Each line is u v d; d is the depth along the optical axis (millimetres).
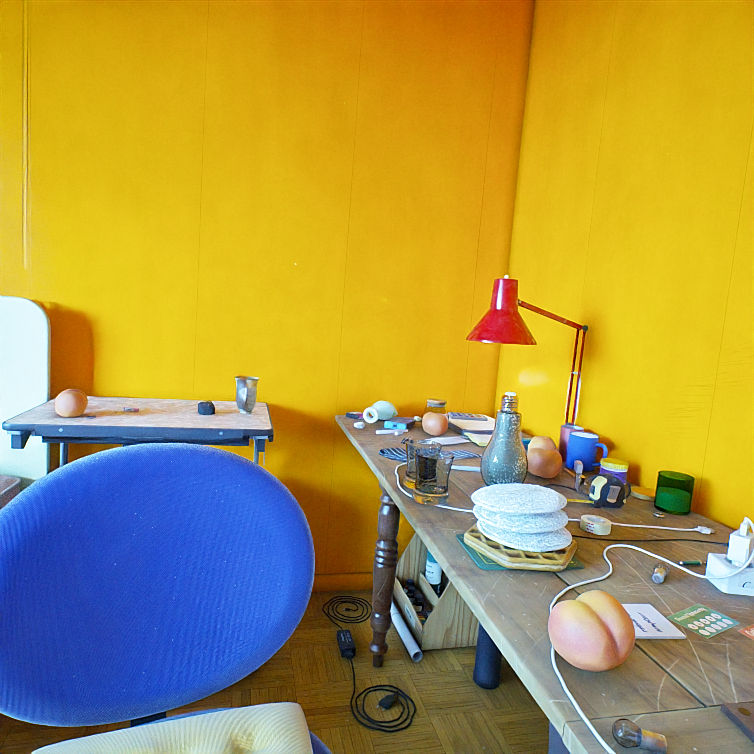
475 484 1274
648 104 1442
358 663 1717
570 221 1767
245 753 731
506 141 2105
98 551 769
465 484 1267
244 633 867
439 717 1508
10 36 1676
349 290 2030
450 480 1297
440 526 992
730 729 522
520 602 736
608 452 1532
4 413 1706
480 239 2129
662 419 1342
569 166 1788
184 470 820
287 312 1985
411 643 1783
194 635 843
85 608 764
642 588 804
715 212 1218
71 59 1723
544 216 1925
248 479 859
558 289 1817
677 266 1318
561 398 1770
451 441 1691
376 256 2038
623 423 1478
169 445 829
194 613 841
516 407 1216
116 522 779
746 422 1118
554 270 1846
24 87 1701
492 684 1637
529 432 1955
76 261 1798
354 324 2050
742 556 810
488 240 2138
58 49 1711
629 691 567
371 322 2065
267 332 1976
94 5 1720
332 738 1403
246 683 1586
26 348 1696
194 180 1854
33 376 1710
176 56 1793
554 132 1887
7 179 1722
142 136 1799
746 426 1118
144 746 715
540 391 1896
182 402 1839
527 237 2036
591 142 1677
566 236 1785
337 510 2127
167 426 1460
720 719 535
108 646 784
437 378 2159
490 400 2227
